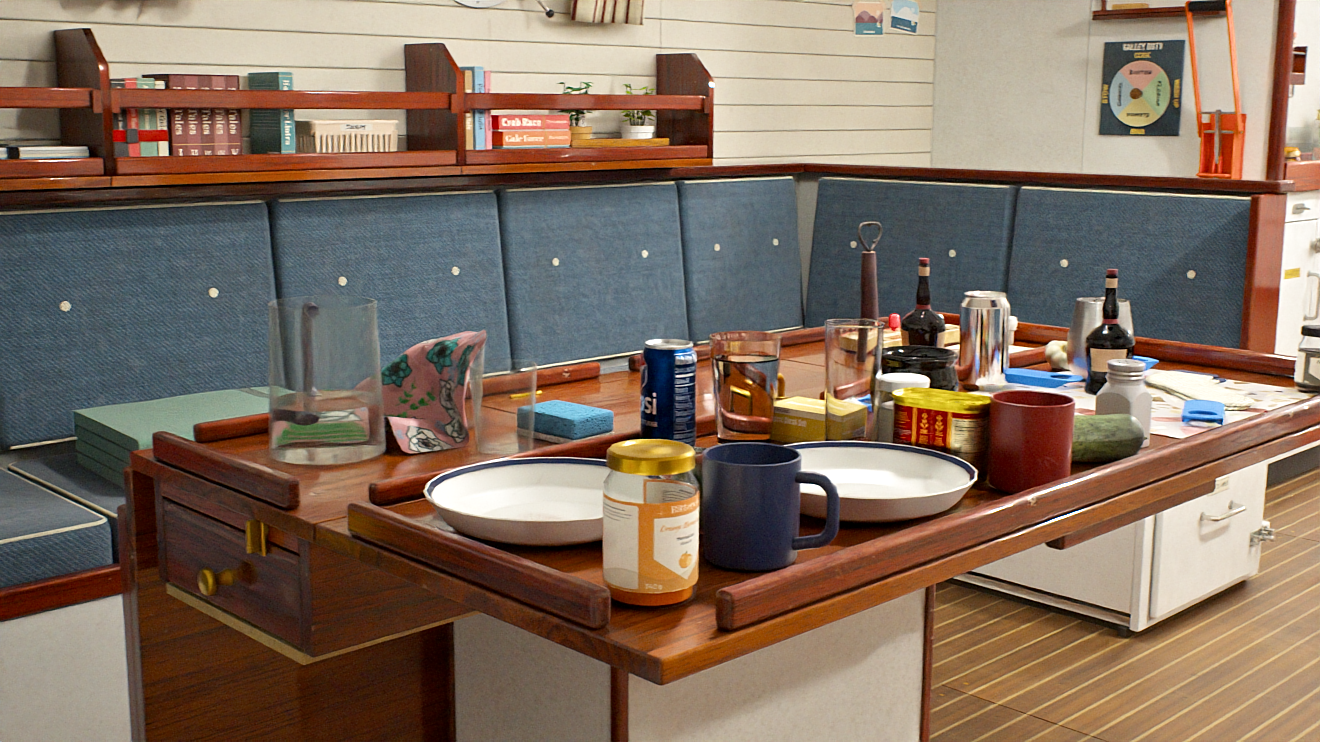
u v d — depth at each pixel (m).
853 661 1.960
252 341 3.048
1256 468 3.347
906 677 2.053
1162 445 1.630
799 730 1.897
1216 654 3.012
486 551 1.132
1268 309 3.321
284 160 2.937
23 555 2.244
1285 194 3.307
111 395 2.842
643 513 1.071
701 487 1.267
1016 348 2.262
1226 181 3.345
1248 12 3.983
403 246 3.304
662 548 1.076
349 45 3.233
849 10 4.406
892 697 2.035
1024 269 3.715
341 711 1.816
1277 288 3.341
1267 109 3.977
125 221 2.859
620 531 1.081
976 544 1.257
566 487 1.389
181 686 1.659
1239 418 1.768
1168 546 3.086
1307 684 2.857
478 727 1.864
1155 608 3.089
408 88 3.337
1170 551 3.095
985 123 4.623
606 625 1.050
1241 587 3.436
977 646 3.051
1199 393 1.877
